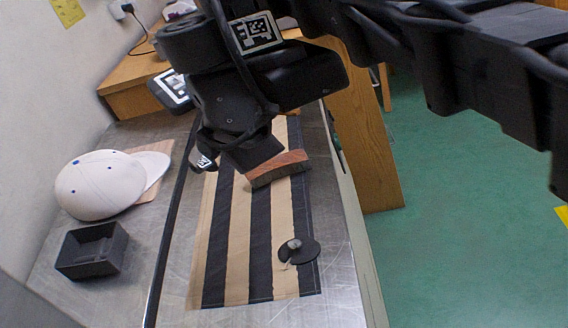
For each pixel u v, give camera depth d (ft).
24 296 0.670
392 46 0.577
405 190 5.718
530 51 0.332
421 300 4.222
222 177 2.809
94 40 4.361
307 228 2.234
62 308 2.102
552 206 4.771
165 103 1.290
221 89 1.025
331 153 2.764
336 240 2.117
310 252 2.052
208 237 2.352
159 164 3.071
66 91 3.649
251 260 2.130
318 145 2.859
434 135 6.583
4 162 2.656
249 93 1.031
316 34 0.905
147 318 1.962
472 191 5.372
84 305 2.094
